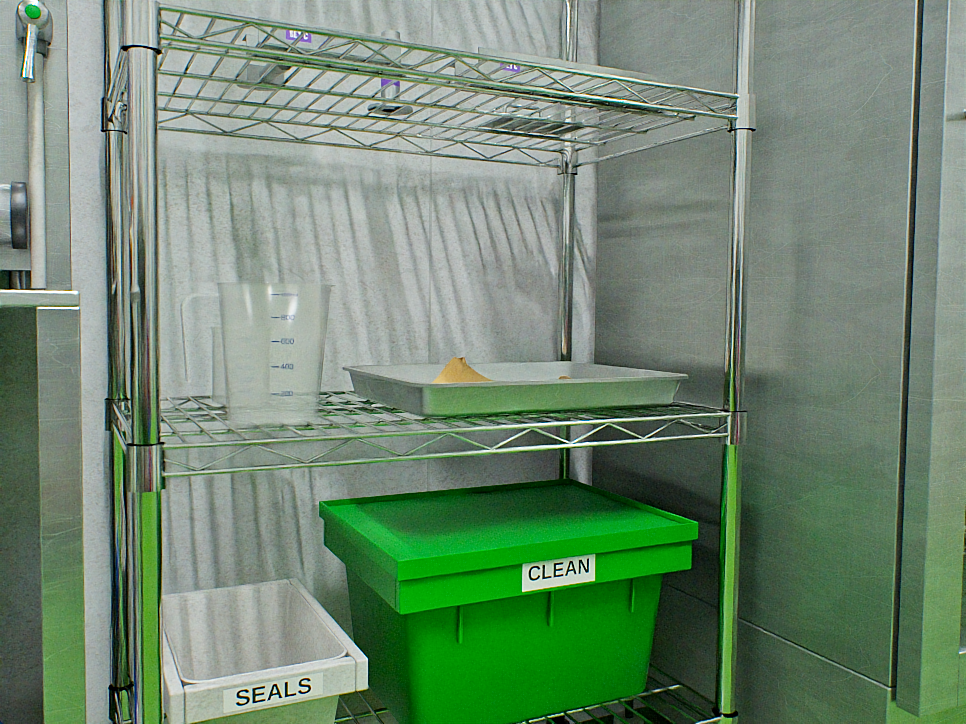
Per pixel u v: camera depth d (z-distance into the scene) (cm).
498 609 100.0
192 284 119.1
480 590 96.6
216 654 110.9
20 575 111.6
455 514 115.8
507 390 97.8
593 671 107.7
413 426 135.0
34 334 110.8
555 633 104.2
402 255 132.6
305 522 128.1
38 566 112.5
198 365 120.1
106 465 115.5
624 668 109.9
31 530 111.9
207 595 110.9
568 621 104.8
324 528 118.3
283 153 123.7
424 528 108.3
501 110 138.8
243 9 120.1
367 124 129.0
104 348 114.6
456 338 137.5
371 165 129.6
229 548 123.4
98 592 115.9
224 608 111.7
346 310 129.1
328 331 128.1
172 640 108.4
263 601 113.9
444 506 120.3
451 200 135.8
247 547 124.5
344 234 128.3
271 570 126.3
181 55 116.8
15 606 111.6
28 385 110.8
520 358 142.9
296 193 124.8
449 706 99.0
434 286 135.3
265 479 125.1
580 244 146.9
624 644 109.3
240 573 124.3
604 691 109.0
